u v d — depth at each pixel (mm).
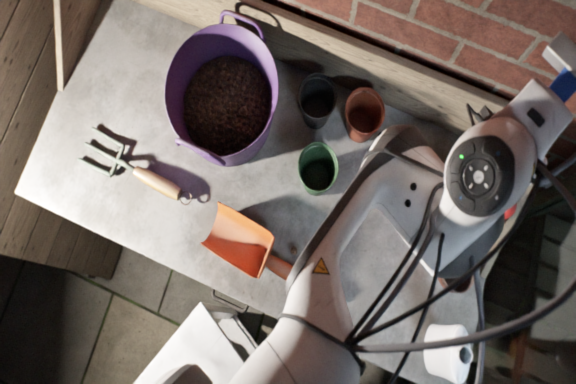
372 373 1717
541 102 500
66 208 963
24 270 1810
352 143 993
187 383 474
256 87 959
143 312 1772
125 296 1785
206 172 979
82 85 1027
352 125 995
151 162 985
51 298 1784
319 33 877
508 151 410
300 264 470
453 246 471
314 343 416
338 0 820
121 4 1074
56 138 999
